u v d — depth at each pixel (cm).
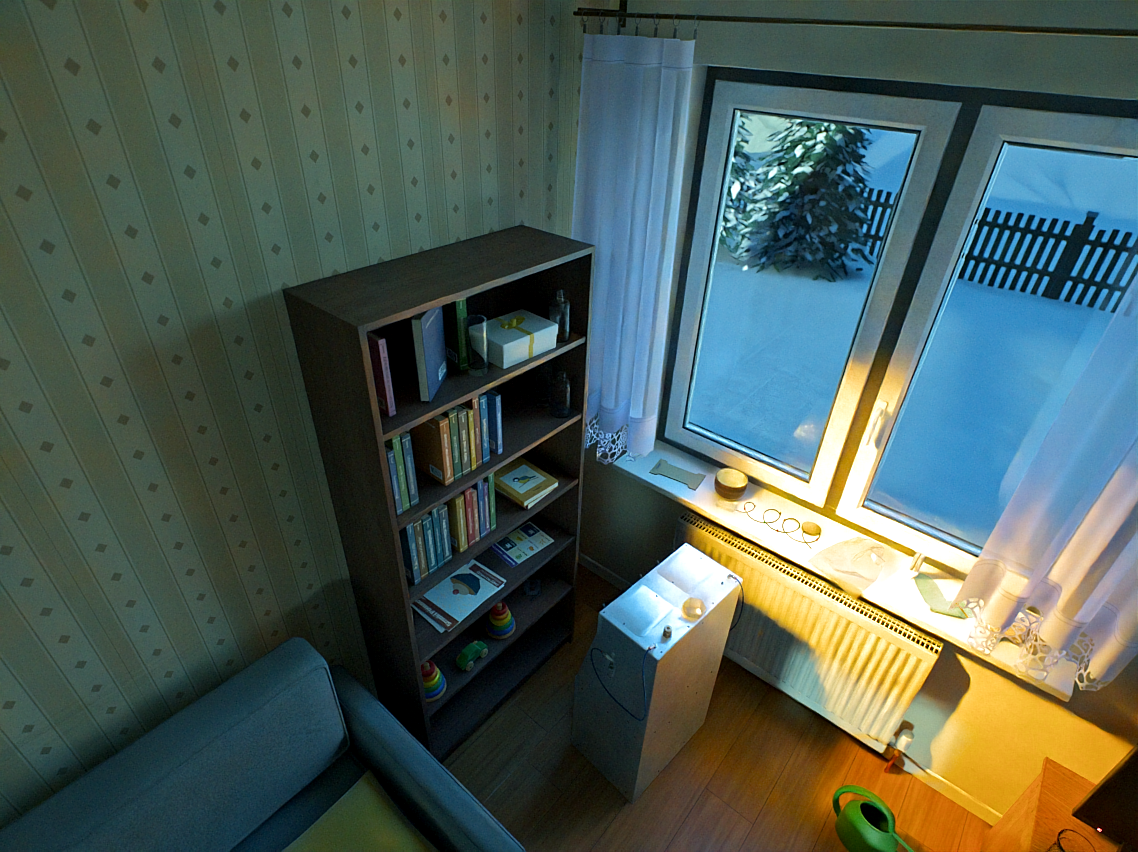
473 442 176.8
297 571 179.0
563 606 268.9
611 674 192.4
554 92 185.0
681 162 171.6
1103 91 128.2
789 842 213.5
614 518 287.6
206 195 123.9
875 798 201.7
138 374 126.8
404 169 156.0
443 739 230.4
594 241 195.3
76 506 127.2
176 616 154.5
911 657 203.1
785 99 177.1
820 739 244.9
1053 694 172.0
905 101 159.1
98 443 125.9
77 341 116.5
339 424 153.0
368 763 191.5
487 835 157.6
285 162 133.2
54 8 97.4
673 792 226.0
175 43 110.8
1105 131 137.7
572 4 177.5
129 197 114.2
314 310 136.7
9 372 110.4
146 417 131.1
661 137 166.5
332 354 139.8
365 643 214.0
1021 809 193.0
